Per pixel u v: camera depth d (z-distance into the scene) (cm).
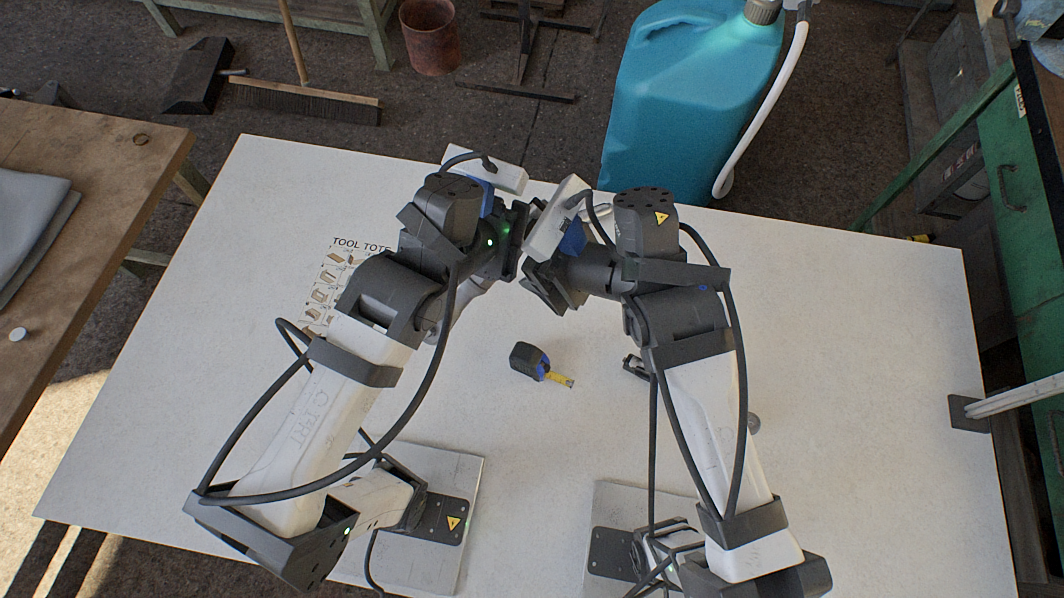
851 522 89.1
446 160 58.2
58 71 229.4
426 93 227.5
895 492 91.2
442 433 94.2
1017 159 120.7
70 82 226.9
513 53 238.3
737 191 208.6
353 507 59.1
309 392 46.7
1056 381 79.6
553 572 85.3
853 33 247.3
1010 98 126.3
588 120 222.6
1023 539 118.6
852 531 88.5
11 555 151.5
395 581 83.3
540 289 60.2
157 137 113.9
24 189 103.6
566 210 53.5
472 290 72.7
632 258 50.9
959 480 92.2
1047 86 110.6
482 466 91.2
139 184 108.8
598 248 58.0
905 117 226.1
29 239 99.4
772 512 43.4
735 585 42.0
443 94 227.4
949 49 209.1
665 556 65.8
